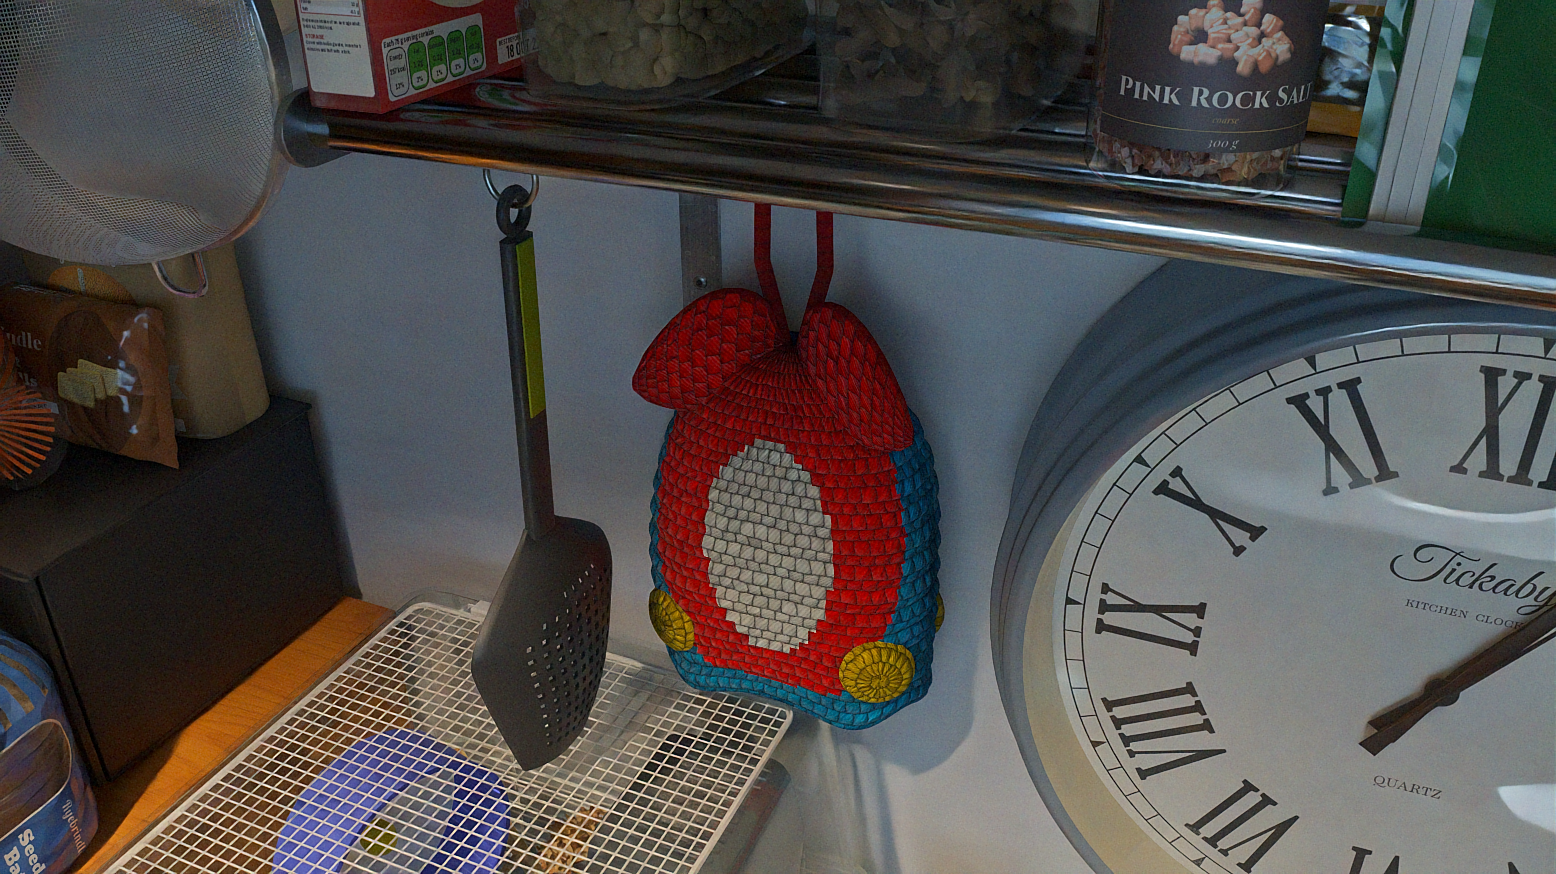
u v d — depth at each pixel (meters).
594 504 0.813
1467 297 0.296
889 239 0.647
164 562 0.759
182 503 0.764
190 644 0.791
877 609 0.653
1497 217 0.303
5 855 0.643
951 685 0.762
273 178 0.491
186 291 0.562
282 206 0.806
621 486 0.796
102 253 0.483
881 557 0.638
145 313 0.739
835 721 0.695
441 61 0.420
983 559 0.712
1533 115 0.287
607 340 0.749
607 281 0.730
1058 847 0.785
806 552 0.643
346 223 0.791
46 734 0.665
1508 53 0.288
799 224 0.664
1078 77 0.475
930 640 0.689
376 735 0.742
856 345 0.592
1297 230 0.305
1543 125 0.286
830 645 0.667
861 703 0.686
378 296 0.808
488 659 0.589
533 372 0.570
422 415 0.840
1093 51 0.510
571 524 0.637
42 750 0.661
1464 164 0.305
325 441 0.890
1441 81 0.295
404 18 0.399
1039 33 0.392
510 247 0.536
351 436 0.877
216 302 0.783
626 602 0.841
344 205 0.785
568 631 0.618
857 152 0.385
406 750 0.732
